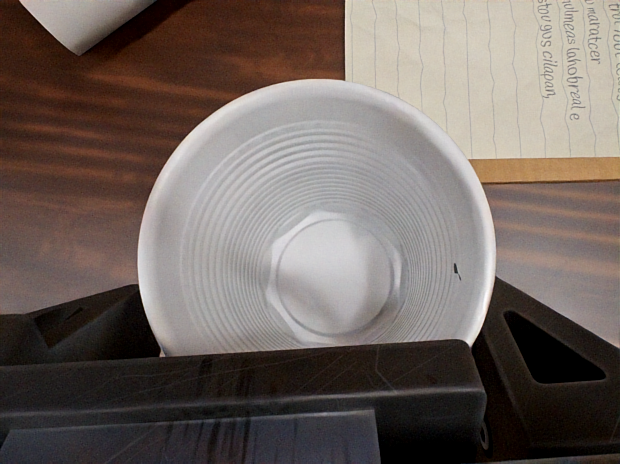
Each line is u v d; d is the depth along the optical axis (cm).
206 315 12.0
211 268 13.0
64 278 18.3
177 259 11.4
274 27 19.4
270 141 12.3
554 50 17.7
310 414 5.6
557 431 7.6
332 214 17.8
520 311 9.8
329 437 5.3
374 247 17.3
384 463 6.1
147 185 18.7
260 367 5.8
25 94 19.9
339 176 14.8
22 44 20.3
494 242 9.7
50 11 15.7
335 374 5.7
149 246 10.4
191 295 11.7
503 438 8.6
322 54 19.0
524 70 17.7
